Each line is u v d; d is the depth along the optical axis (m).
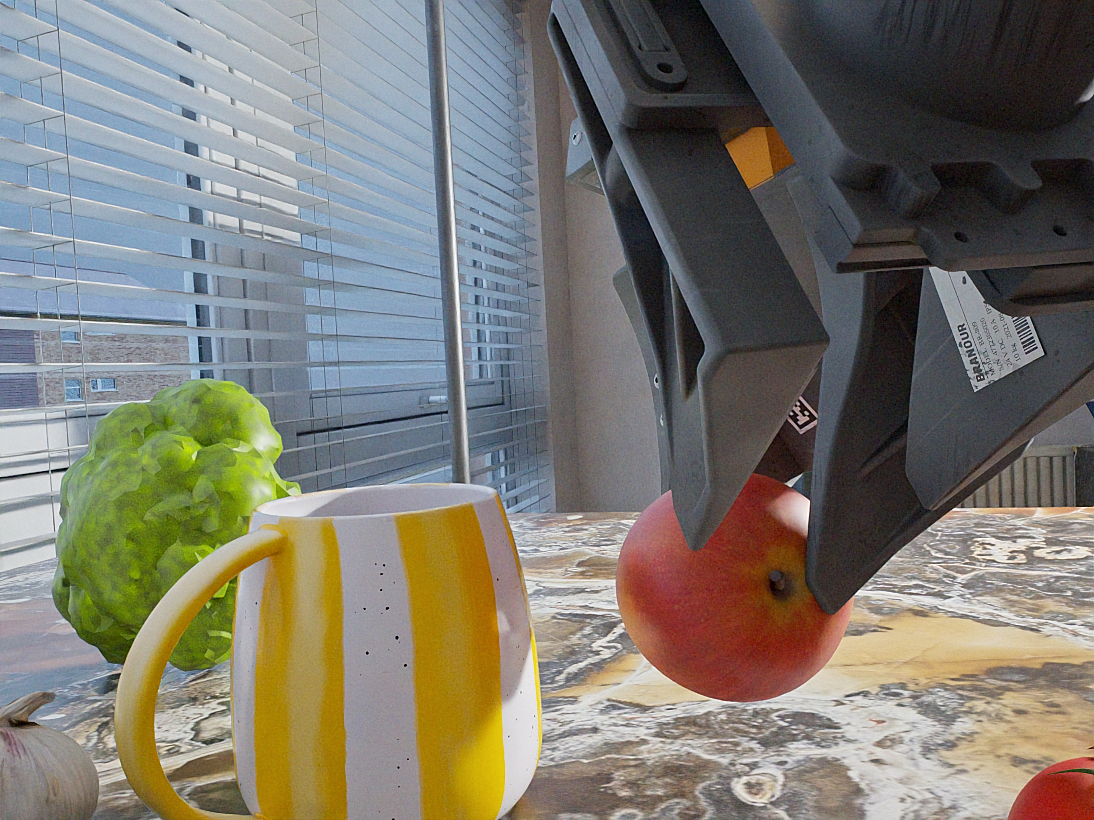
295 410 1.611
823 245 0.153
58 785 0.270
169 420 0.465
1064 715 0.354
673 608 0.248
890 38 0.152
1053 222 0.155
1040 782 0.207
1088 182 0.160
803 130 0.155
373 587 0.261
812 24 0.164
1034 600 0.516
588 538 0.779
